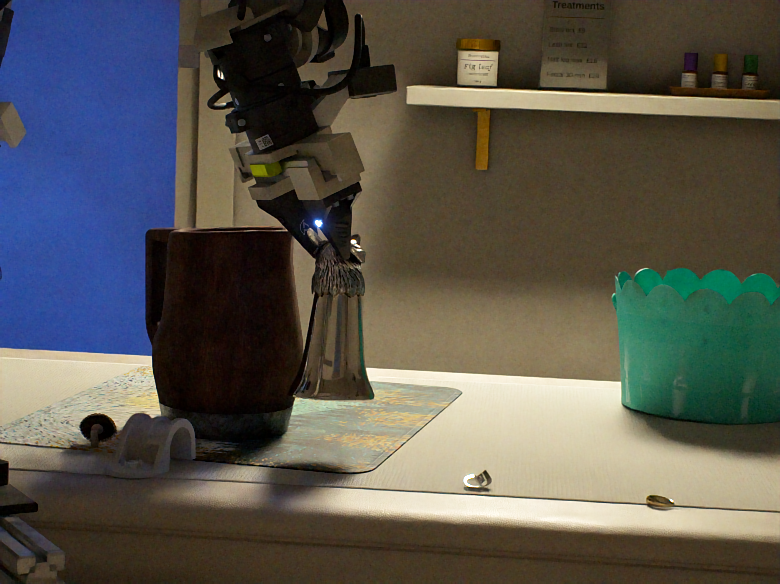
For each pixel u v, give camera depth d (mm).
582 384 1950
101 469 1484
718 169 2970
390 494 1439
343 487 1454
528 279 3024
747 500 1463
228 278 1579
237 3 1483
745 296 1738
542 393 1887
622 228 2998
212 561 1387
